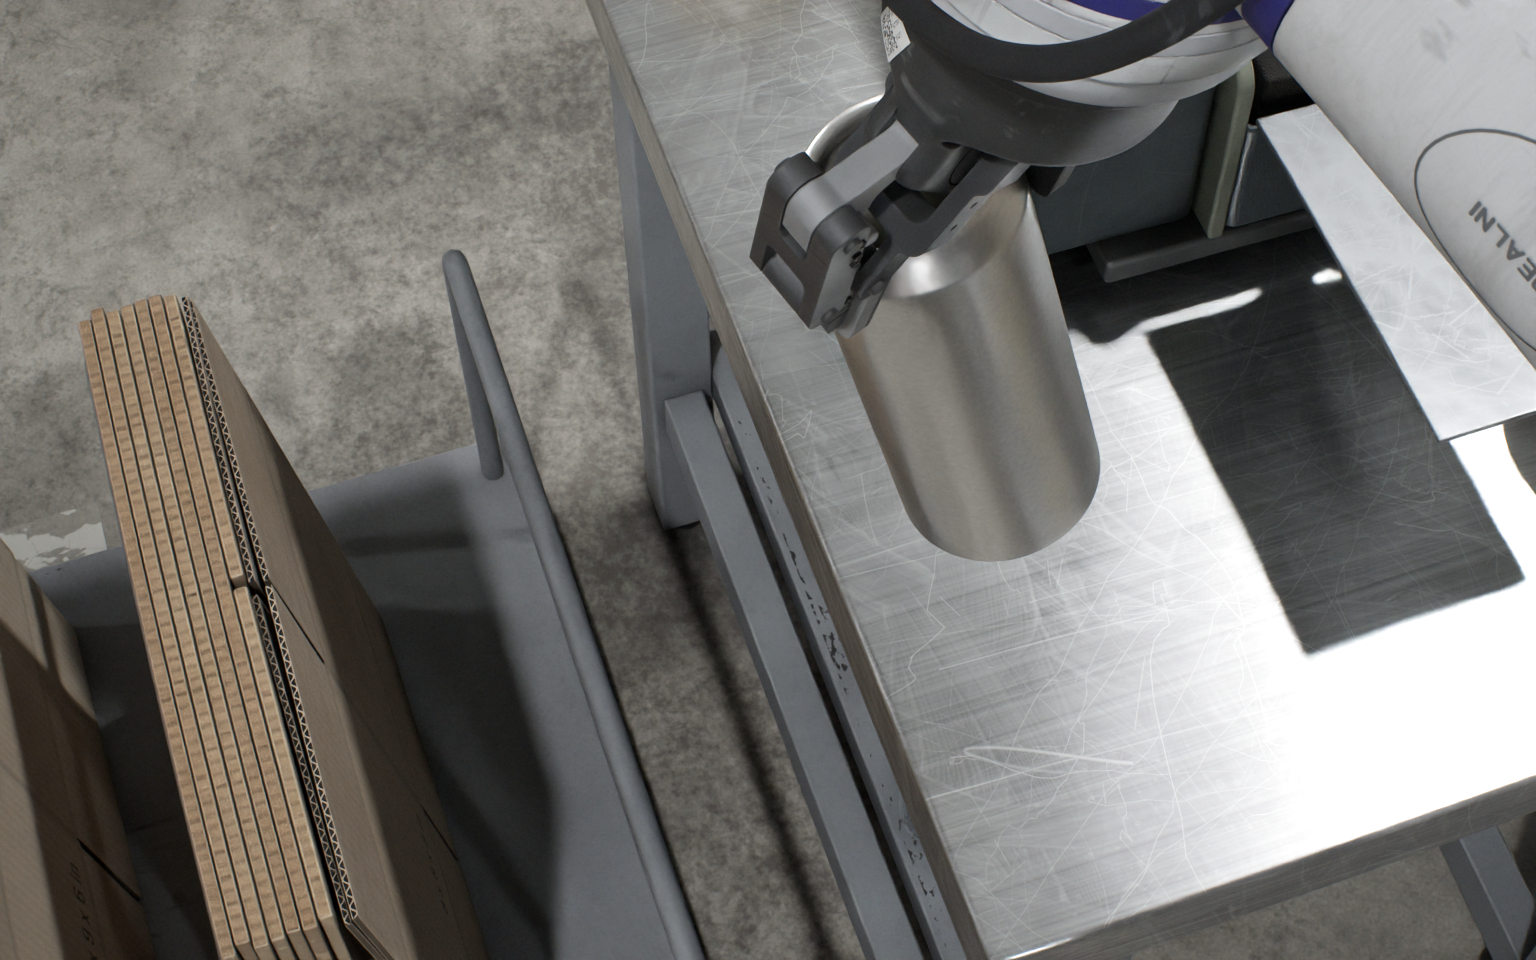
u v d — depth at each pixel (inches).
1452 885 68.44
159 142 83.34
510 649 68.79
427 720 67.64
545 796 66.40
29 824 56.79
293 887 46.89
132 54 85.55
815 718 63.19
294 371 78.17
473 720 67.63
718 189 41.67
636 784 54.61
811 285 23.47
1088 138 21.50
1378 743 36.07
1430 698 36.45
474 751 67.13
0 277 80.38
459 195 81.86
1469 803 35.58
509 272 80.13
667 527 74.16
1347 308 40.26
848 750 70.97
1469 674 36.65
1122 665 36.82
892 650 37.00
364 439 76.77
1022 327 27.37
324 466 76.26
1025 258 26.76
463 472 71.88
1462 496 38.32
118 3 86.91
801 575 64.96
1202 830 35.38
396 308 79.42
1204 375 39.57
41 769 59.66
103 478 76.11
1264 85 37.69
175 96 84.44
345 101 84.15
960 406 27.96
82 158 83.04
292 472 61.17
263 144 83.19
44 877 56.42
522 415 77.17
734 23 43.68
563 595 57.14
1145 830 35.39
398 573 70.11
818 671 72.33
